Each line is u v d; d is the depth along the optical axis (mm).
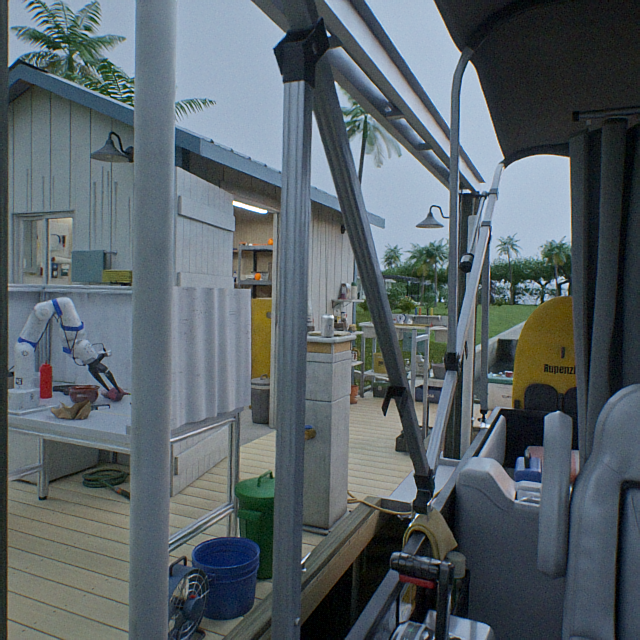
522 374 3030
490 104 2013
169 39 989
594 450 1313
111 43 18387
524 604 1640
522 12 1536
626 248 1629
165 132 991
